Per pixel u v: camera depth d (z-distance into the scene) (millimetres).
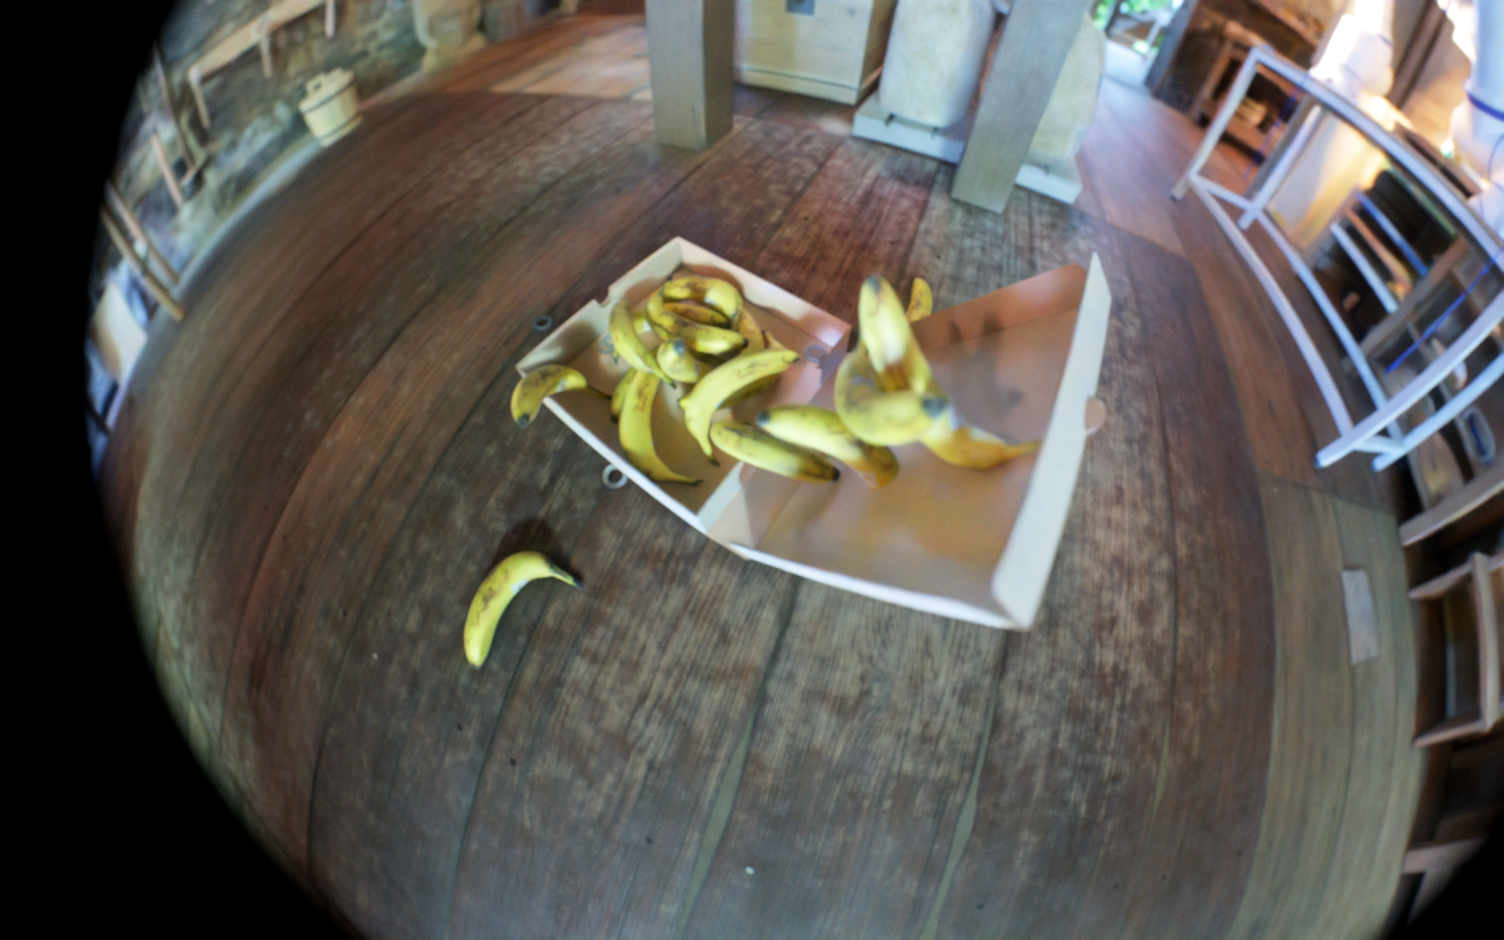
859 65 1260
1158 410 769
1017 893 267
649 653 407
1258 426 794
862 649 458
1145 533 600
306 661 202
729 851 280
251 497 273
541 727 316
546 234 780
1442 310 735
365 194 784
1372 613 511
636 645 409
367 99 1267
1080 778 371
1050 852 305
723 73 951
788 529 470
